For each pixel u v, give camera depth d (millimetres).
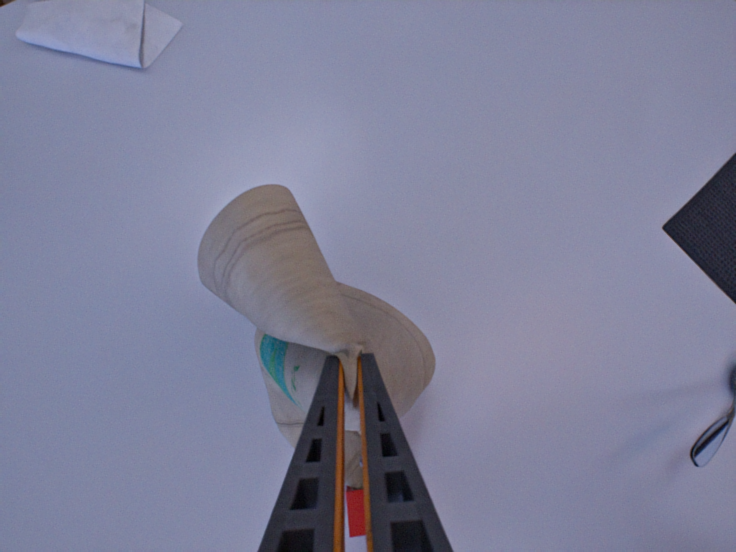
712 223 473
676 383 431
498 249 448
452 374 415
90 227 418
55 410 379
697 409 427
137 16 464
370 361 109
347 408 110
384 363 158
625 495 403
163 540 363
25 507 360
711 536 401
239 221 136
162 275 413
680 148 494
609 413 419
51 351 389
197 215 429
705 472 414
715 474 414
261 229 133
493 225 453
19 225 412
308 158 453
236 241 135
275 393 365
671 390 429
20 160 427
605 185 475
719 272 460
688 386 432
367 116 470
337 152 457
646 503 403
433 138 470
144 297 407
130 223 422
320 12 495
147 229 422
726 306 455
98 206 423
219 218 141
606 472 406
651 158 488
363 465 75
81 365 389
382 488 69
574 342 432
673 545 396
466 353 421
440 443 400
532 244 452
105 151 436
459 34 504
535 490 397
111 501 367
